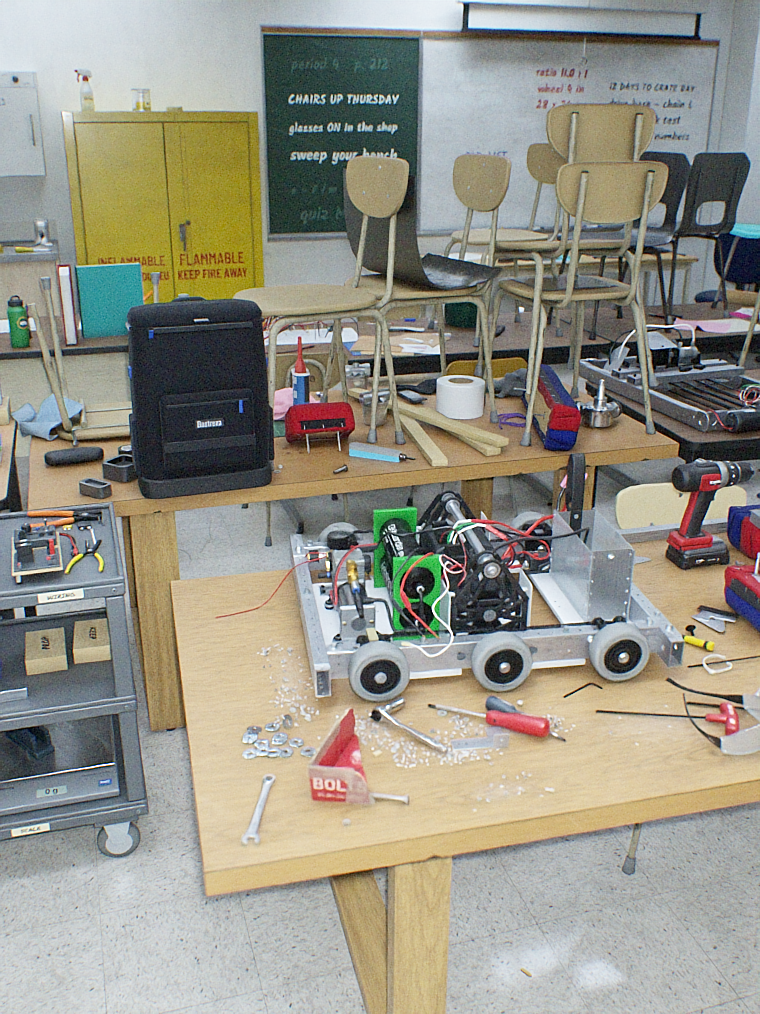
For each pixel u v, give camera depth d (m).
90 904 2.220
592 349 4.205
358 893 2.179
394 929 1.600
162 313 2.357
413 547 1.825
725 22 6.858
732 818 2.502
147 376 2.388
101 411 3.157
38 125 5.609
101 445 2.903
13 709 2.140
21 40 5.658
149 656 2.735
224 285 6.037
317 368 3.829
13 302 3.976
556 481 2.953
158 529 2.612
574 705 1.653
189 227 5.857
